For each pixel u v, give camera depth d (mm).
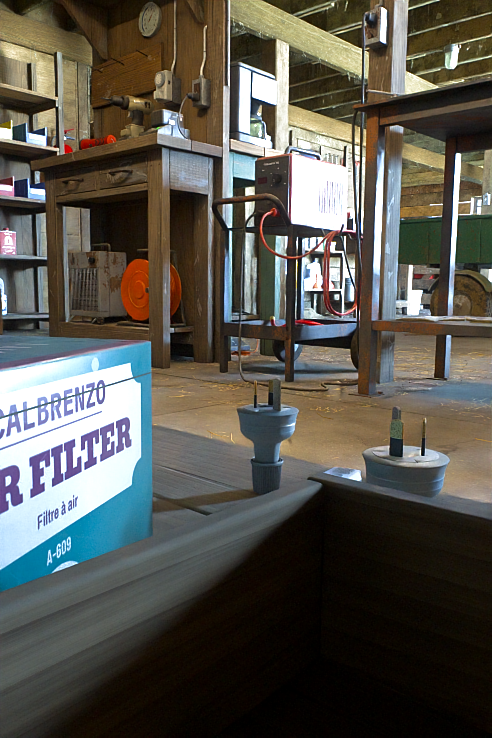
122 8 2983
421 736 180
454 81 5703
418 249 4617
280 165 2298
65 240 4361
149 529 257
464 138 2222
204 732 173
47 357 191
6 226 4416
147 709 156
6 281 4453
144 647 154
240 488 426
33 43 4419
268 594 189
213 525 170
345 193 2530
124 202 3045
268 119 4304
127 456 235
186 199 2809
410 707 192
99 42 3044
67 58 4630
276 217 2332
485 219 4260
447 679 187
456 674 185
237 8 3923
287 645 199
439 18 4456
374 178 1900
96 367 211
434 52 5332
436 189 11863
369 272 1939
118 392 226
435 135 2214
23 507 176
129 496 239
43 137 4210
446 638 186
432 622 188
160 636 157
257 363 2773
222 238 2406
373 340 1969
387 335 2238
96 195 2754
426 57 5383
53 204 2984
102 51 3060
